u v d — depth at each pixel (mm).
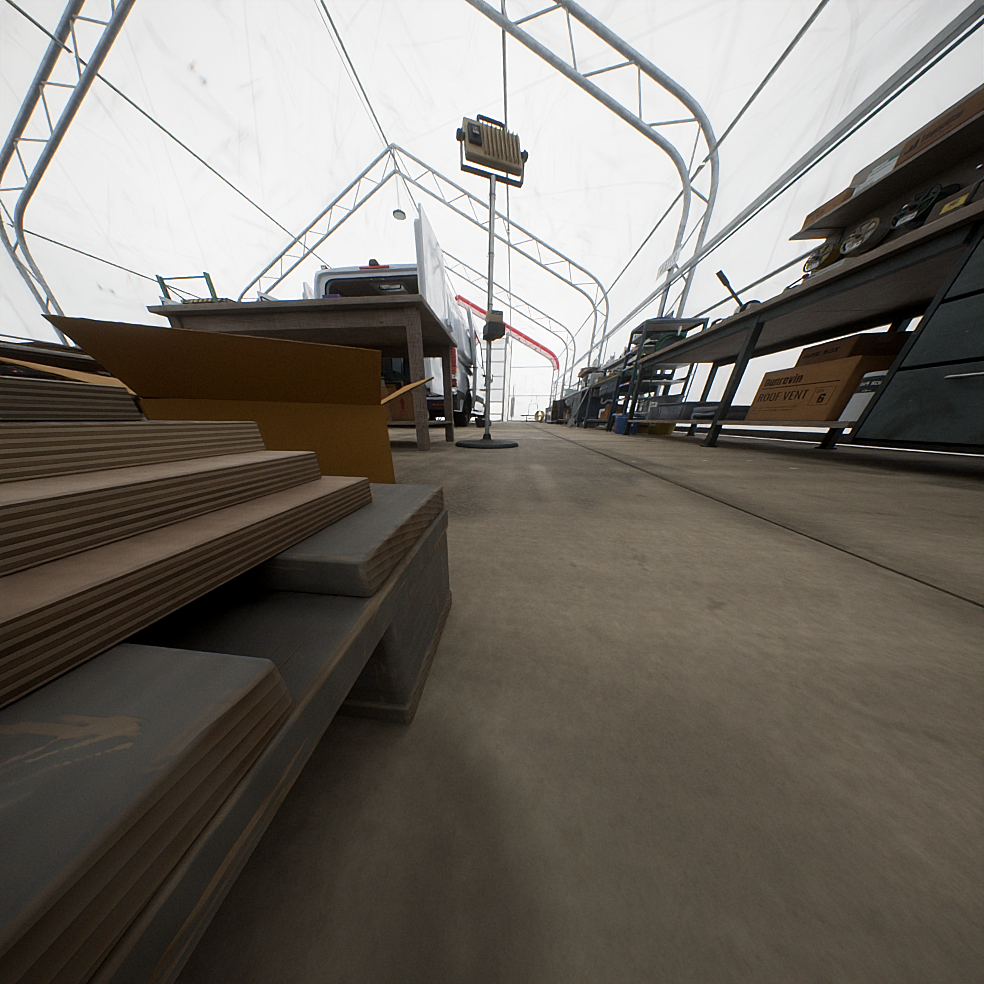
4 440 64
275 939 82
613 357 4943
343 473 414
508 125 4120
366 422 399
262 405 339
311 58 4182
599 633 199
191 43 3588
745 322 1378
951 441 717
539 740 133
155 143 4230
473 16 3150
